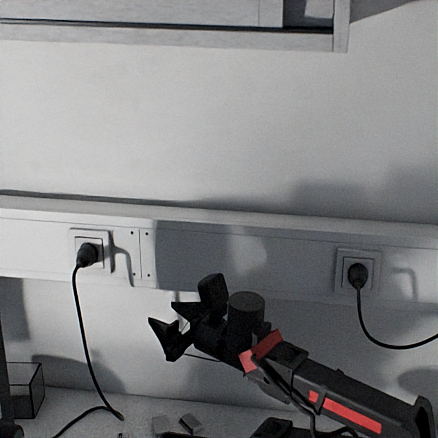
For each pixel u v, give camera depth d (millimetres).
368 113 1134
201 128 1185
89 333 1372
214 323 1077
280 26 788
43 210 1208
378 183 1174
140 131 1203
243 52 1128
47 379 1429
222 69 1143
